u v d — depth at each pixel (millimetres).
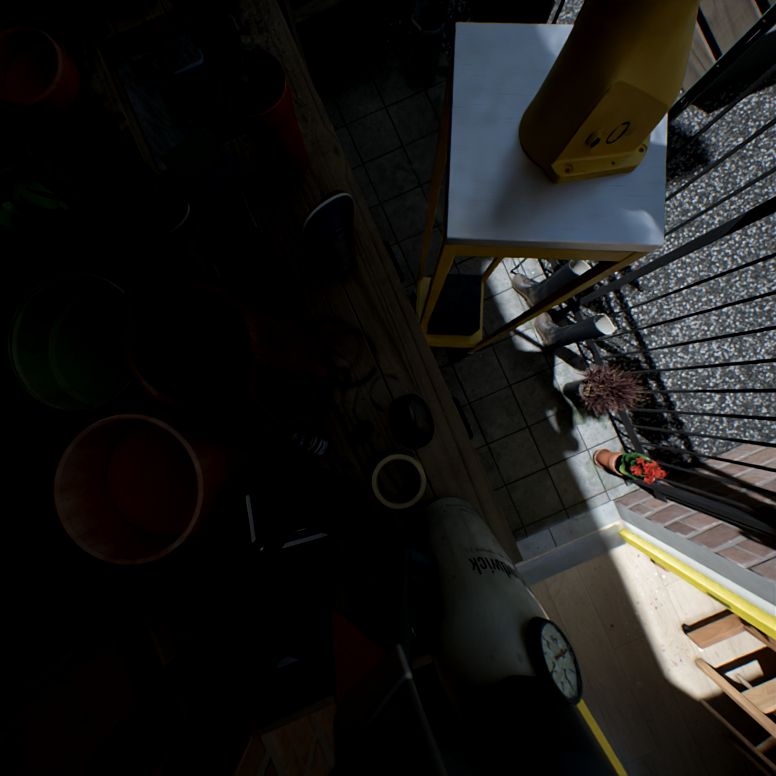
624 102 240
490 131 310
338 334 313
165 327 152
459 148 310
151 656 210
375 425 311
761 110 1190
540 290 1060
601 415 1177
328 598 244
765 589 695
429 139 1207
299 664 190
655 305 1183
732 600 773
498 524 306
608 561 1165
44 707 165
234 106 253
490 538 224
